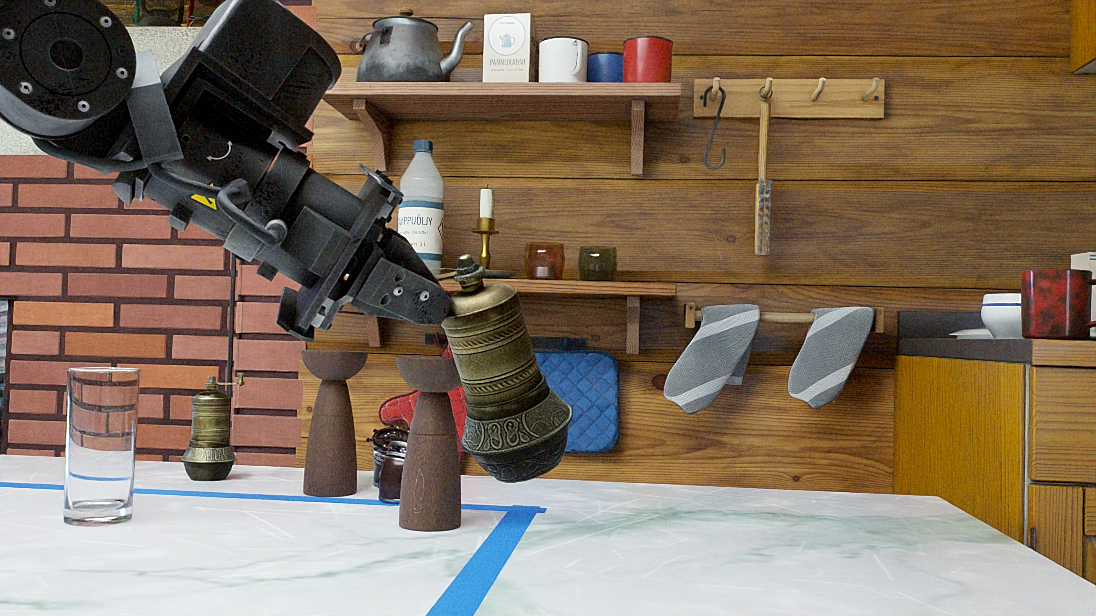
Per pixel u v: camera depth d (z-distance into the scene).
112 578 0.740
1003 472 1.235
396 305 0.502
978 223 1.769
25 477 1.206
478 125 1.864
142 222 2.386
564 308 1.835
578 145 1.844
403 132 1.877
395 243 0.516
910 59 1.798
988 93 1.775
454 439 0.968
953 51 1.789
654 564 0.834
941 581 0.802
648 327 1.819
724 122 1.819
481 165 1.863
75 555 0.810
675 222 1.820
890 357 1.777
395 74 1.684
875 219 1.787
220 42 0.480
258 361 1.886
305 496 1.123
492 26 1.770
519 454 0.536
